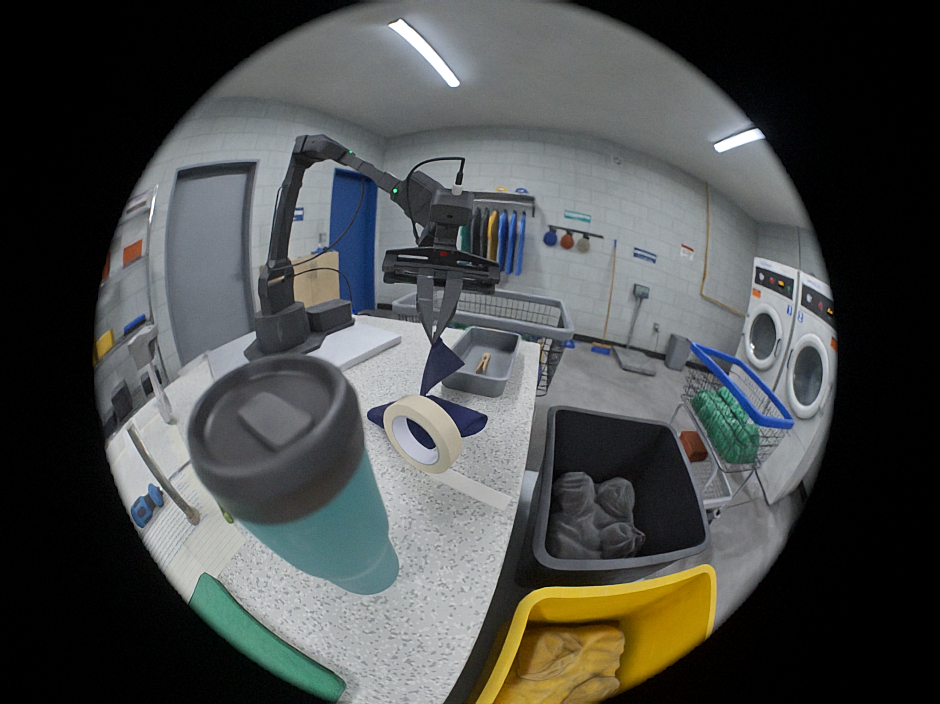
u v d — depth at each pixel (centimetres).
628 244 247.6
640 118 106.9
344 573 7.6
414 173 31.0
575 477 56.9
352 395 8.4
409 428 27.6
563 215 260.6
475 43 59.8
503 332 53.4
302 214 195.1
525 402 38.1
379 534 9.5
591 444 60.9
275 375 9.5
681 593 14.2
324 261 211.7
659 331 275.7
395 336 53.4
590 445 61.1
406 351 51.2
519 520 59.9
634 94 72.4
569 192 244.7
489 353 49.6
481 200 253.7
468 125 233.2
